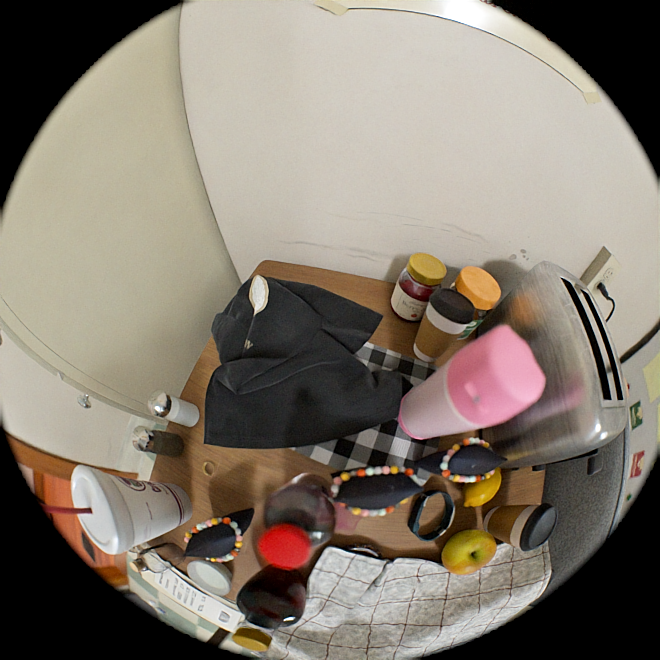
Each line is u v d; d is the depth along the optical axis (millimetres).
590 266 197
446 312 225
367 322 342
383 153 231
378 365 295
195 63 101
